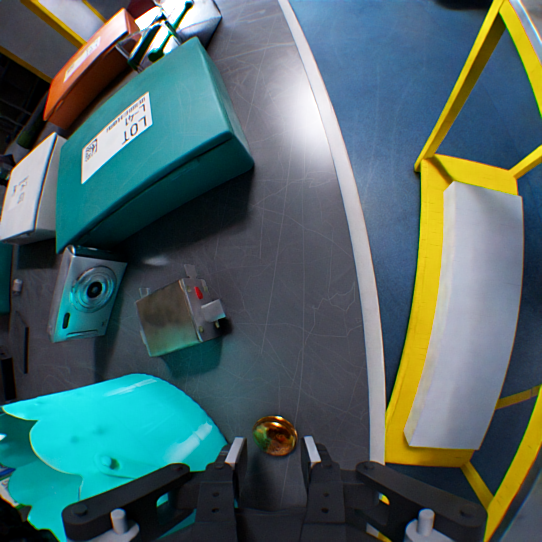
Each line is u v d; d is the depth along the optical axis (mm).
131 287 204
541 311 647
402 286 877
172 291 153
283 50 177
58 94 241
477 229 587
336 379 145
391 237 905
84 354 225
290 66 173
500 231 558
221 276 175
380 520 58
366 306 147
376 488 64
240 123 182
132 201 158
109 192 155
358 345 143
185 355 180
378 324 144
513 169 600
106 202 155
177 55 152
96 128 176
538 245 671
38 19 663
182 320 149
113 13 1356
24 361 281
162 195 166
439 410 577
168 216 196
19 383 306
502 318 538
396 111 918
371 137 952
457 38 796
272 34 183
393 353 865
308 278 156
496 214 564
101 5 1195
